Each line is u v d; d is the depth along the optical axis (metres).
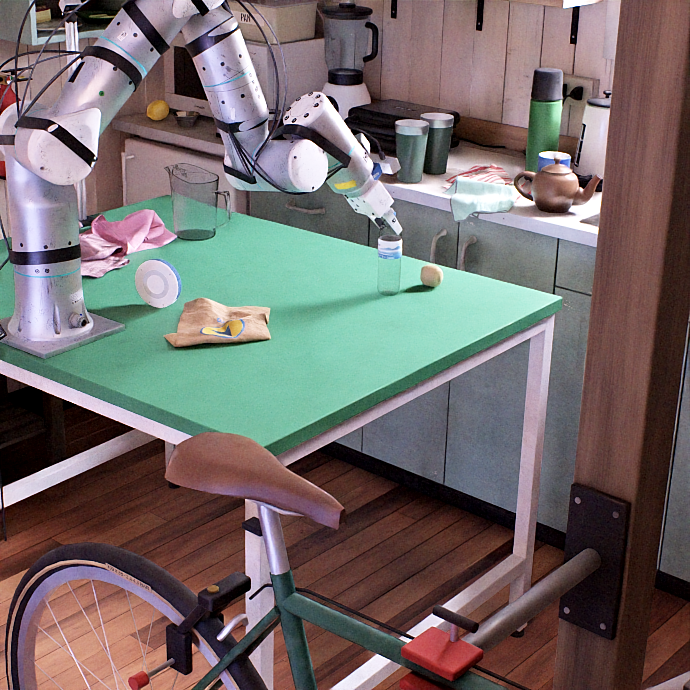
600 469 1.839
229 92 2.525
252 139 2.587
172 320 2.642
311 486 1.688
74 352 2.474
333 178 2.629
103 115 2.361
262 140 2.606
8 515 3.598
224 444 1.788
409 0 3.923
